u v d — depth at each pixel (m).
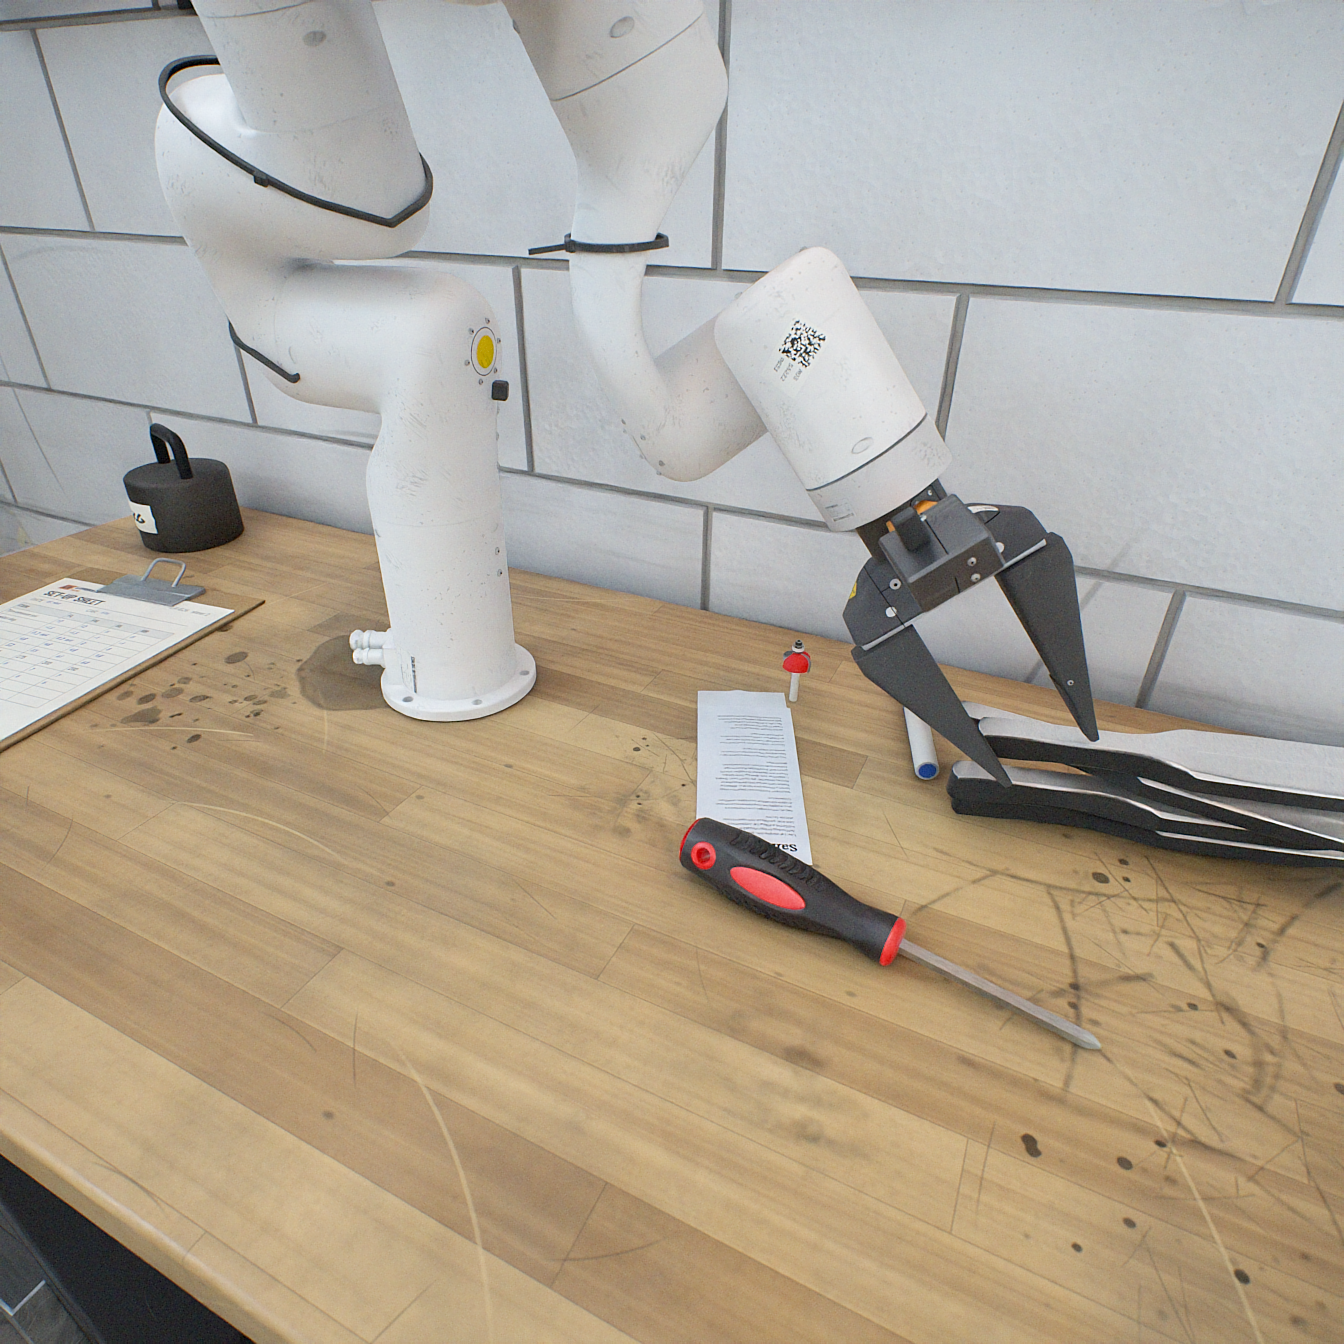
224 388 1.009
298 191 0.457
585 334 0.460
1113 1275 0.328
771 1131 0.376
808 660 0.661
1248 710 0.665
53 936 0.466
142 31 0.831
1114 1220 0.346
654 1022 0.424
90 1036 0.412
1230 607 0.637
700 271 0.705
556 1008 0.430
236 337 0.561
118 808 0.560
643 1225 0.342
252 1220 0.341
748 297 0.411
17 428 1.240
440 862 0.520
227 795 0.573
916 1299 0.320
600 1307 0.317
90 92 0.894
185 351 1.010
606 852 0.530
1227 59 0.503
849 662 0.743
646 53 0.373
